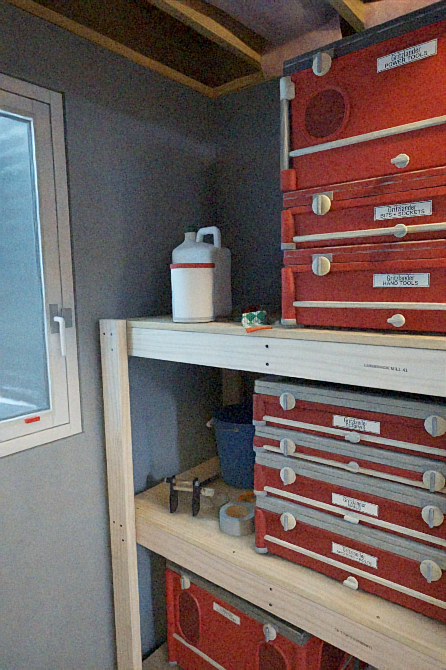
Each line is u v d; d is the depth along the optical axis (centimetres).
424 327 88.5
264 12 142.9
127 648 151.5
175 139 170.8
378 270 92.8
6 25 120.4
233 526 131.6
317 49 96.0
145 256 162.5
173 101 168.9
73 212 139.1
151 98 160.6
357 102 92.2
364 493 102.5
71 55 135.6
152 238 164.6
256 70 191.0
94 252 145.8
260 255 180.3
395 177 88.4
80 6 154.5
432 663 90.9
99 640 156.2
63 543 142.9
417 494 95.4
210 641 146.2
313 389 107.7
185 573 149.8
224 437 160.9
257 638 132.3
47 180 133.2
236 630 137.7
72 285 141.6
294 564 118.2
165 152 167.2
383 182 90.0
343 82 93.6
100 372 150.2
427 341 85.0
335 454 105.9
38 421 135.3
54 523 140.0
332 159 97.1
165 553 139.8
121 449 142.2
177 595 154.1
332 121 96.0
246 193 181.4
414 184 86.3
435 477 91.6
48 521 138.4
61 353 139.9
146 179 160.9
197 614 148.8
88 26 157.3
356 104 92.4
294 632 122.4
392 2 141.3
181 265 124.5
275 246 175.5
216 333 117.9
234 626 138.1
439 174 83.4
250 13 145.1
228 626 139.8
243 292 187.4
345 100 93.2
